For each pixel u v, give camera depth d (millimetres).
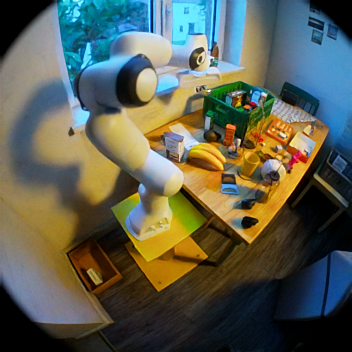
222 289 1166
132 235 818
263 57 1423
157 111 1072
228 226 734
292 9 963
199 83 826
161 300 1111
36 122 610
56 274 784
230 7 978
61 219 1013
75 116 803
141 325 969
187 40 601
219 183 861
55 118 672
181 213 908
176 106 1149
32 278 512
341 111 1187
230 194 824
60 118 691
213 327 969
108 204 1261
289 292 946
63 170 853
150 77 333
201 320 1010
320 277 696
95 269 1221
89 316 745
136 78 312
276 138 1069
